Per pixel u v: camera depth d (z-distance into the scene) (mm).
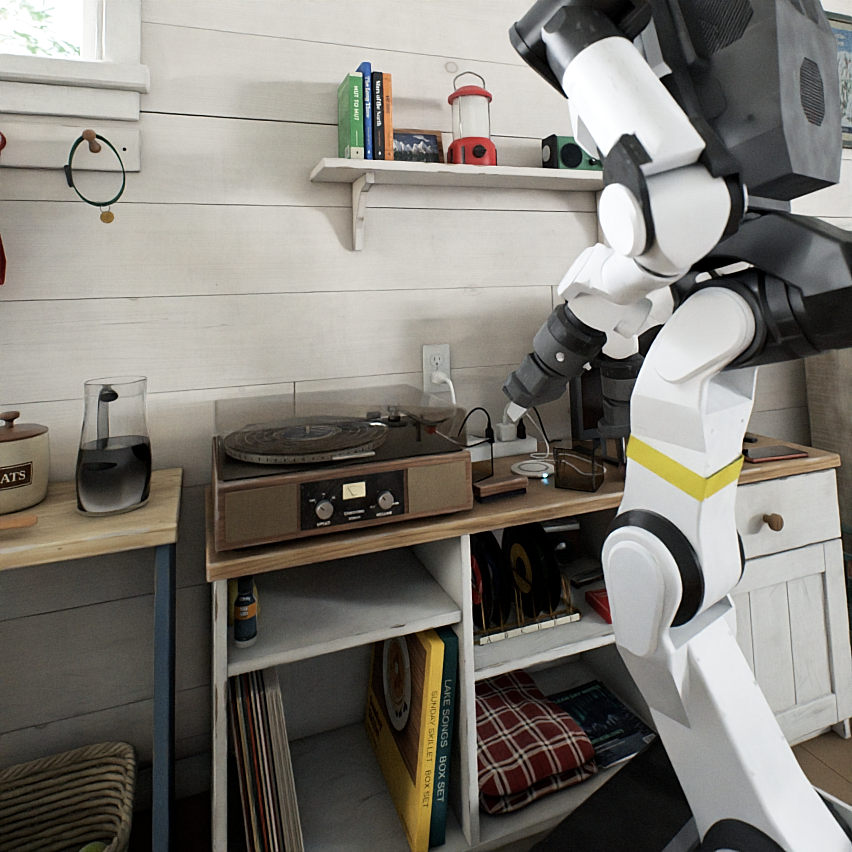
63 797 1069
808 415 1900
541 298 1607
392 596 1099
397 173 1350
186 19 1356
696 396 756
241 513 917
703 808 762
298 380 1369
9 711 1130
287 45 1431
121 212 1274
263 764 933
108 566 1207
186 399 1285
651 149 598
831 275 660
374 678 1270
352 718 1307
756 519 1258
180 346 1291
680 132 600
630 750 1190
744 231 733
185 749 1225
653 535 796
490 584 1113
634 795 955
